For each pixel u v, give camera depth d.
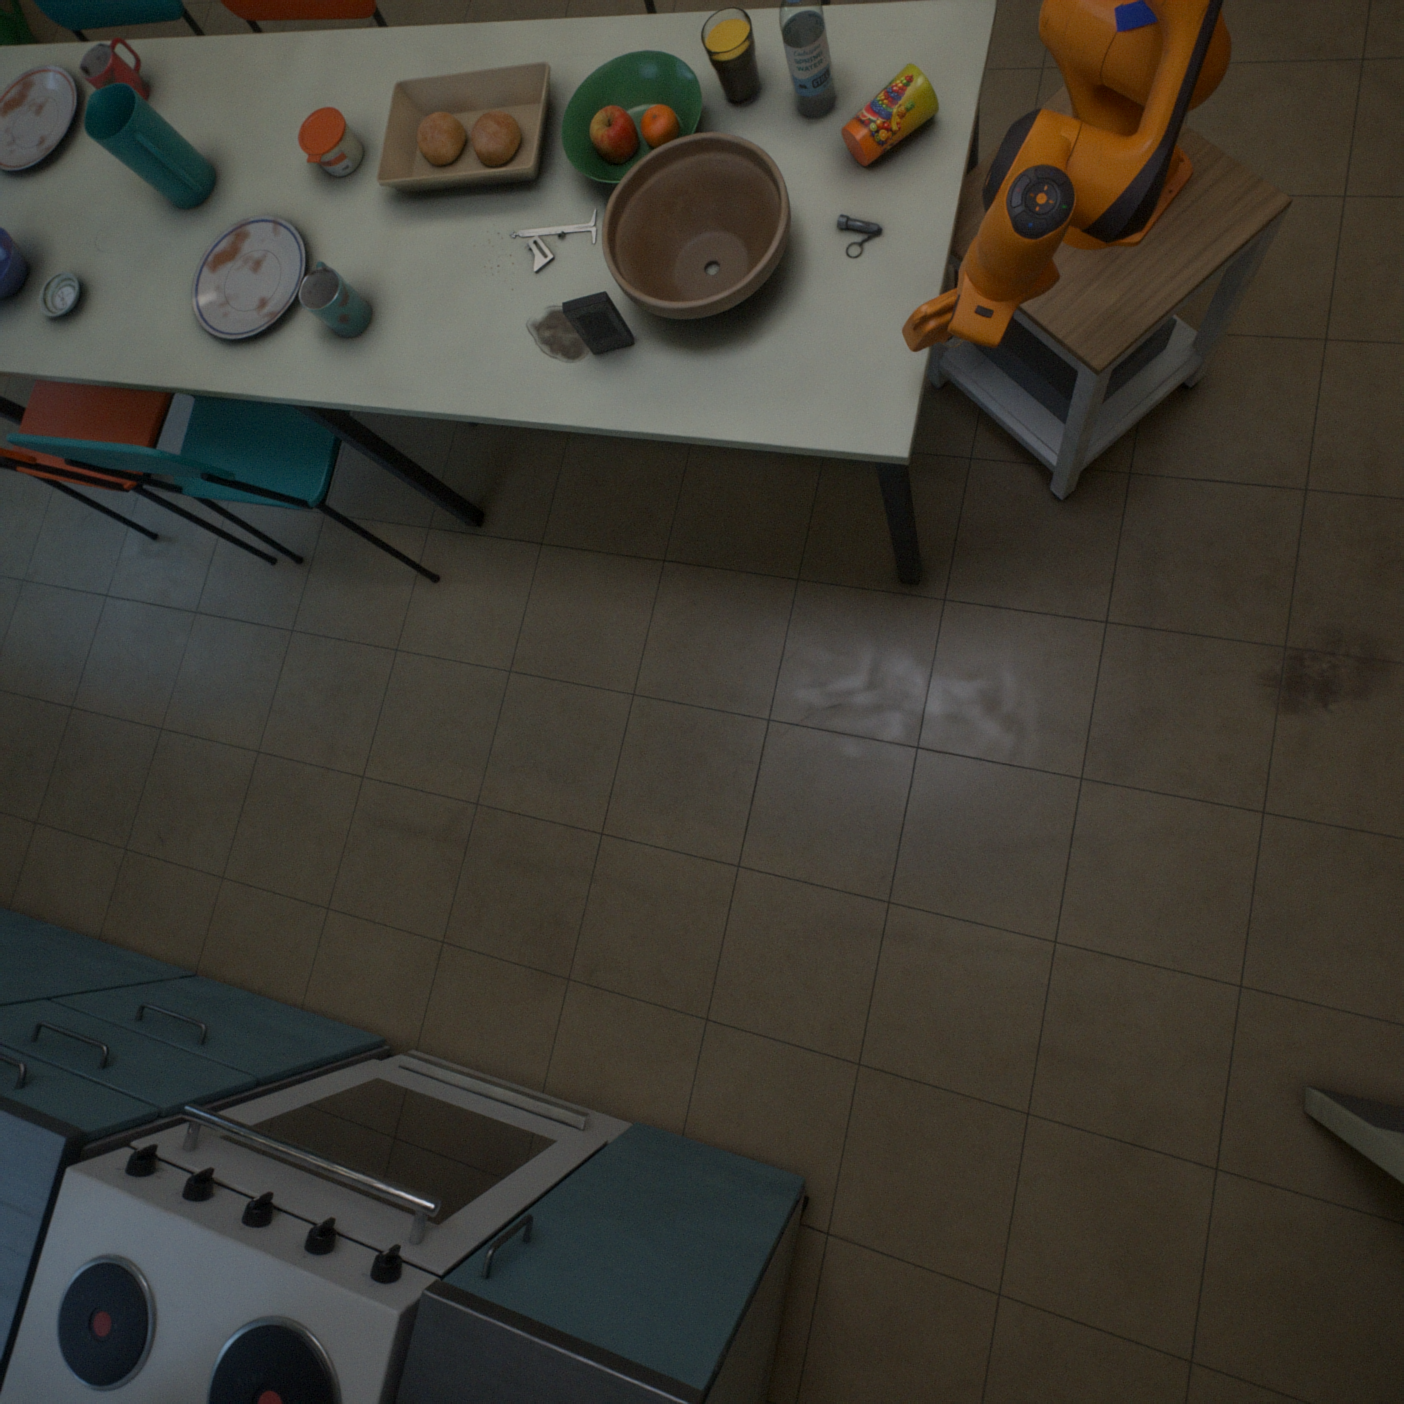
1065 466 1.831
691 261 1.473
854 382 1.370
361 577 2.442
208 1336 1.183
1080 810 1.870
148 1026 1.815
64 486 2.347
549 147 1.604
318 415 1.774
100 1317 1.222
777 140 1.485
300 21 2.902
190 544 2.618
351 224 1.691
